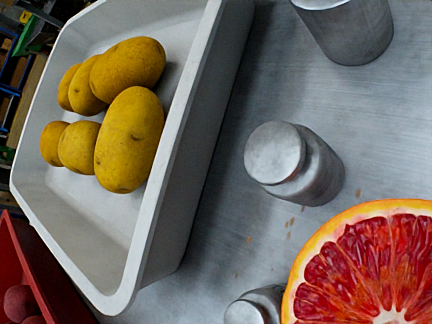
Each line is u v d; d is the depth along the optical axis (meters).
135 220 0.203
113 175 0.174
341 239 0.082
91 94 0.241
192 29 0.219
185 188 0.152
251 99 0.169
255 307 0.097
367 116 0.124
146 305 0.180
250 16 0.173
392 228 0.073
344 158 0.127
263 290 0.110
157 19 0.248
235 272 0.147
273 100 0.159
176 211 0.149
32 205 0.242
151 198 0.124
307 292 0.086
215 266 0.155
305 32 0.156
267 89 0.163
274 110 0.157
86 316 0.205
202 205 0.172
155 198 0.123
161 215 0.138
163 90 0.220
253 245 0.144
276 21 0.172
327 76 0.142
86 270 0.154
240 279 0.144
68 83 0.274
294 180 0.103
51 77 0.328
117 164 0.171
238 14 0.160
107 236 0.211
